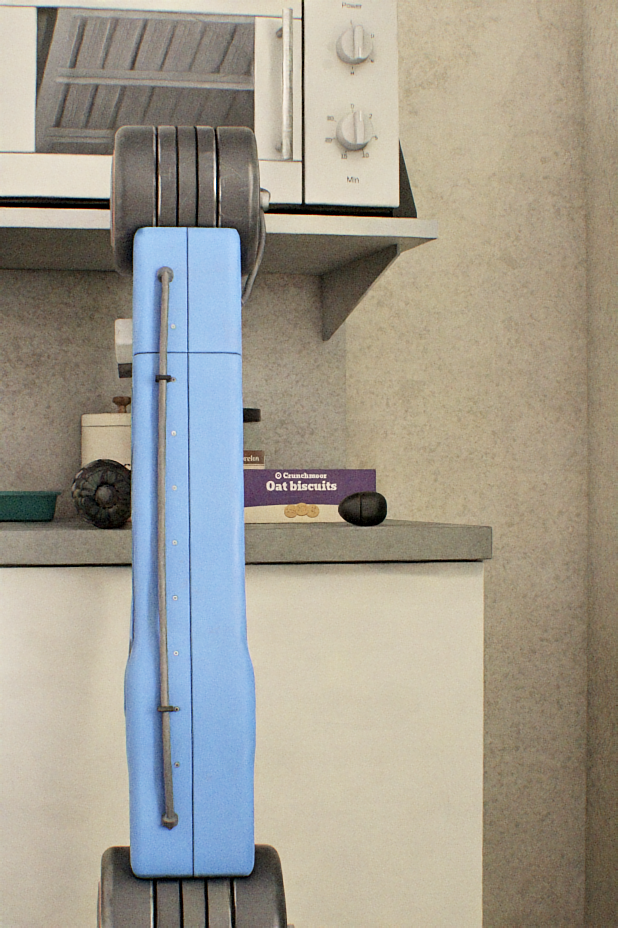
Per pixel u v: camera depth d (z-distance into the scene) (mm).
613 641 2577
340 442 2573
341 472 2190
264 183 2142
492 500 2635
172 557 1440
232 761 1416
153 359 1464
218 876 1417
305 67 2154
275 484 2154
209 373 1466
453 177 2620
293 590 1973
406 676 2002
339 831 1986
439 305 2616
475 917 2021
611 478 2584
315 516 2176
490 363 2634
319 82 2156
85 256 2336
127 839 1933
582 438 2666
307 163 2154
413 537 1980
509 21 2639
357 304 2405
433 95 2613
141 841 1407
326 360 2568
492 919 2638
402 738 2001
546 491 2654
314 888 1979
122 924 1392
